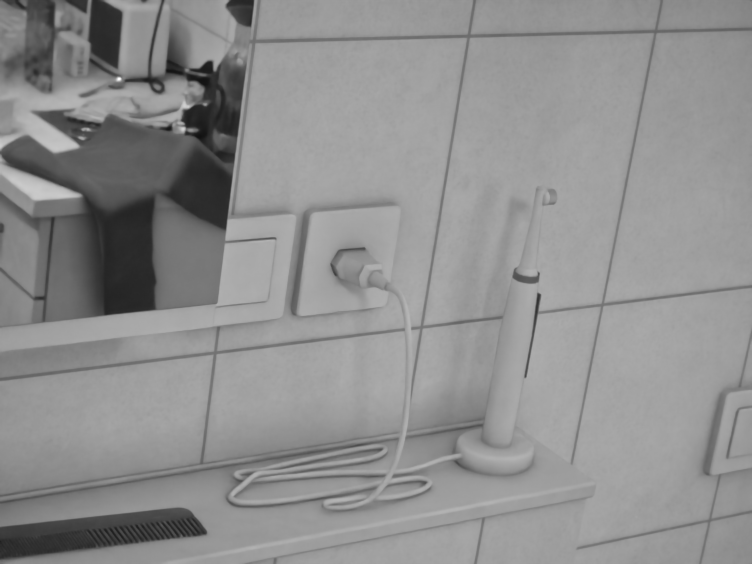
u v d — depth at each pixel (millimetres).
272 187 1578
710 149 1836
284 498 1604
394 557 1631
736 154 1858
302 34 1541
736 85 1824
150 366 1576
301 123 1571
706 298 1908
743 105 1839
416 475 1686
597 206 1783
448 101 1645
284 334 1639
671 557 2022
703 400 1960
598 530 1945
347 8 1555
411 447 1735
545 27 1673
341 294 1645
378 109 1608
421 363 1735
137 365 1569
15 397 1517
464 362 1763
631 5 1718
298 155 1581
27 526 1504
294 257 1616
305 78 1557
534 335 1799
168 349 1580
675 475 1978
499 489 1685
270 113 1551
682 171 1827
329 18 1549
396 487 1661
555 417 1853
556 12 1674
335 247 1624
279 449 1682
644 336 1879
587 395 1866
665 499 1983
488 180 1701
